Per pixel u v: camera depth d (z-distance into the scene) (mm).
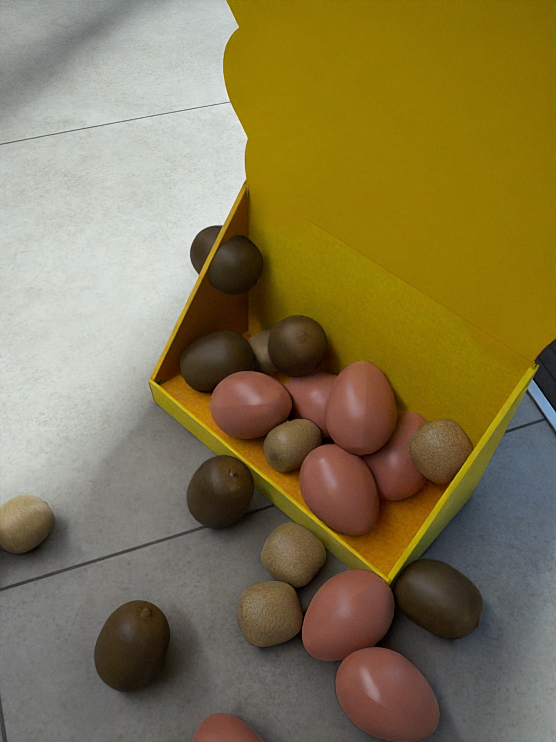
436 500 636
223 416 617
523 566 609
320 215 563
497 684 550
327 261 591
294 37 473
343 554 591
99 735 520
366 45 436
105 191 885
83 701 534
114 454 663
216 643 563
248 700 539
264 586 554
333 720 532
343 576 548
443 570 553
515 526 632
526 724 533
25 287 785
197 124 974
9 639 559
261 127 550
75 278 795
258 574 599
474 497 648
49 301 773
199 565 602
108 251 822
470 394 563
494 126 408
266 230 625
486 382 541
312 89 489
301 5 453
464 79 403
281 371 650
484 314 501
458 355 546
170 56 1078
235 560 605
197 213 865
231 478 578
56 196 877
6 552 602
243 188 605
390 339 593
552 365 737
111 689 540
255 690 543
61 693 537
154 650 504
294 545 573
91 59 1067
